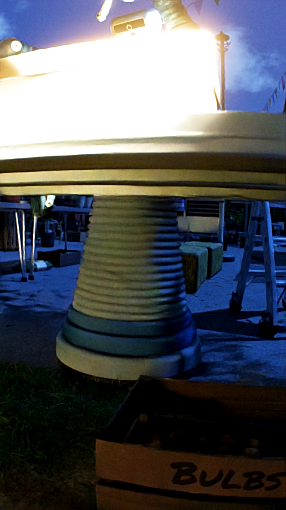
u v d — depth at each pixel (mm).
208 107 445
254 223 2374
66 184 1125
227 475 591
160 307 1379
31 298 2762
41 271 4165
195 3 3573
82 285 1449
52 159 630
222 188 1016
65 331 1447
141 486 693
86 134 393
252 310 2660
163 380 953
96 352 1346
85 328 1386
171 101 419
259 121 338
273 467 570
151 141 372
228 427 918
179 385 943
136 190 1091
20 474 767
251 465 580
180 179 698
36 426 1010
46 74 458
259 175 653
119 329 1329
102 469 649
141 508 637
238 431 912
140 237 1370
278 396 882
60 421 1057
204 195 1032
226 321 2345
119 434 774
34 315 2287
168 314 1397
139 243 1370
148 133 372
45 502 677
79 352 1350
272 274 2066
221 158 553
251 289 3547
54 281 3564
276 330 1986
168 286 1405
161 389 955
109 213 1406
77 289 1496
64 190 1162
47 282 3488
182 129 362
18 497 679
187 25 1221
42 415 1082
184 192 1049
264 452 869
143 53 418
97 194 1113
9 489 702
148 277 1366
